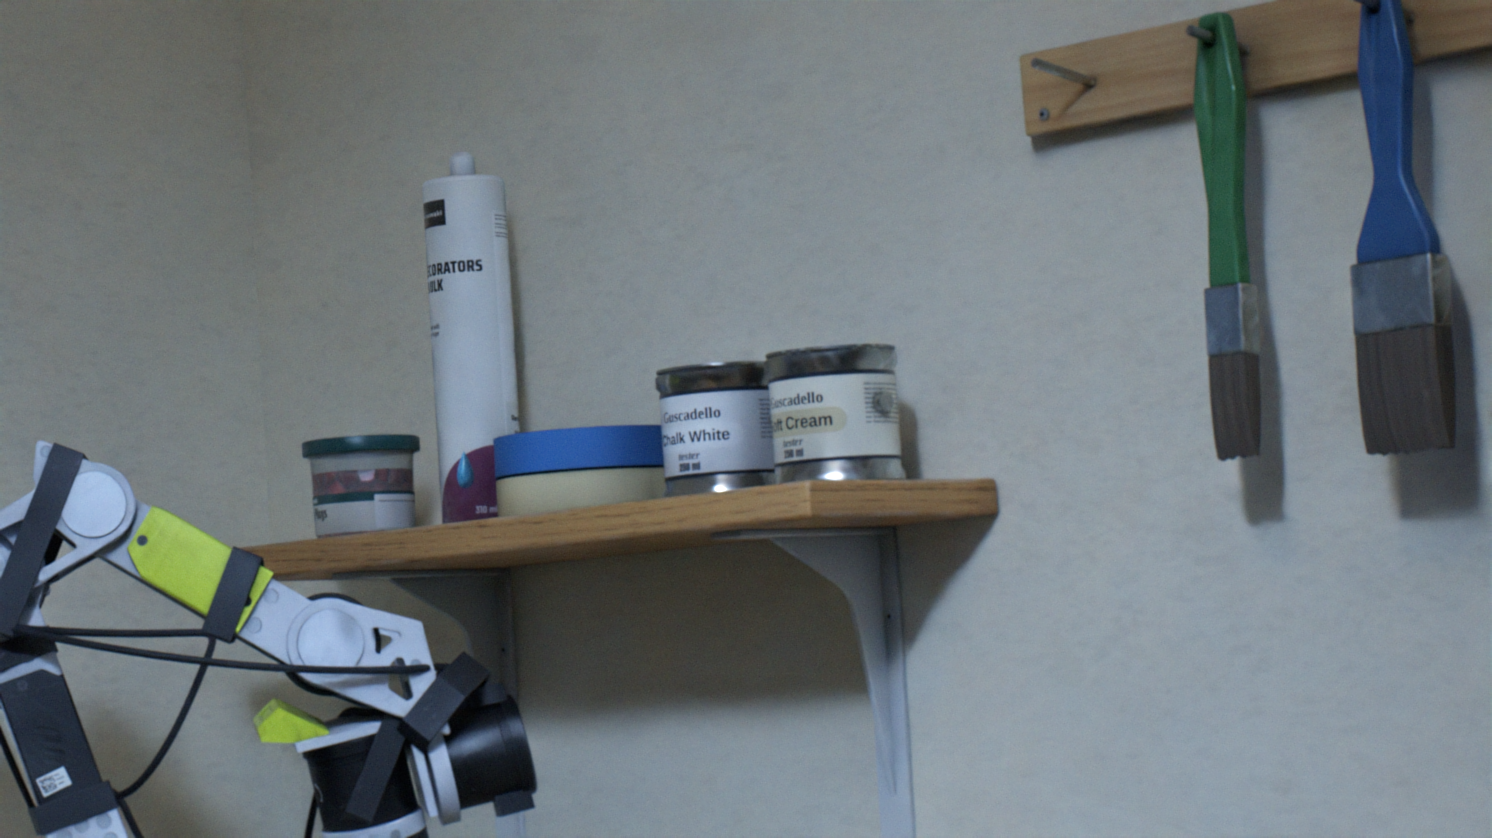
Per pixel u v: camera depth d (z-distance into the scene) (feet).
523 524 7.879
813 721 7.940
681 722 8.212
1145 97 7.363
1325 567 7.045
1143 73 7.371
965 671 7.656
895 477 7.507
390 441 8.510
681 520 7.559
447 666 7.708
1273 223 7.187
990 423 7.655
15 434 8.861
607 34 8.512
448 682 7.667
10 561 7.686
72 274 9.021
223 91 9.357
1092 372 7.477
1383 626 6.942
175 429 9.119
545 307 8.598
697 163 8.289
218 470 9.171
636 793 8.293
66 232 9.030
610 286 8.455
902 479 7.481
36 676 7.690
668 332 8.319
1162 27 7.345
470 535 7.991
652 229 8.374
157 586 7.721
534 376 8.609
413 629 7.691
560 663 8.489
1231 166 7.071
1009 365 7.630
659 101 8.384
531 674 8.553
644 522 7.632
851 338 7.938
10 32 9.029
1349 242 7.058
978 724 7.622
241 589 7.711
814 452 7.494
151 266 9.154
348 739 7.681
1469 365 6.848
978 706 7.625
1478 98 6.872
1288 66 7.123
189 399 9.156
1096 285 7.485
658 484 7.968
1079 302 7.513
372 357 9.003
